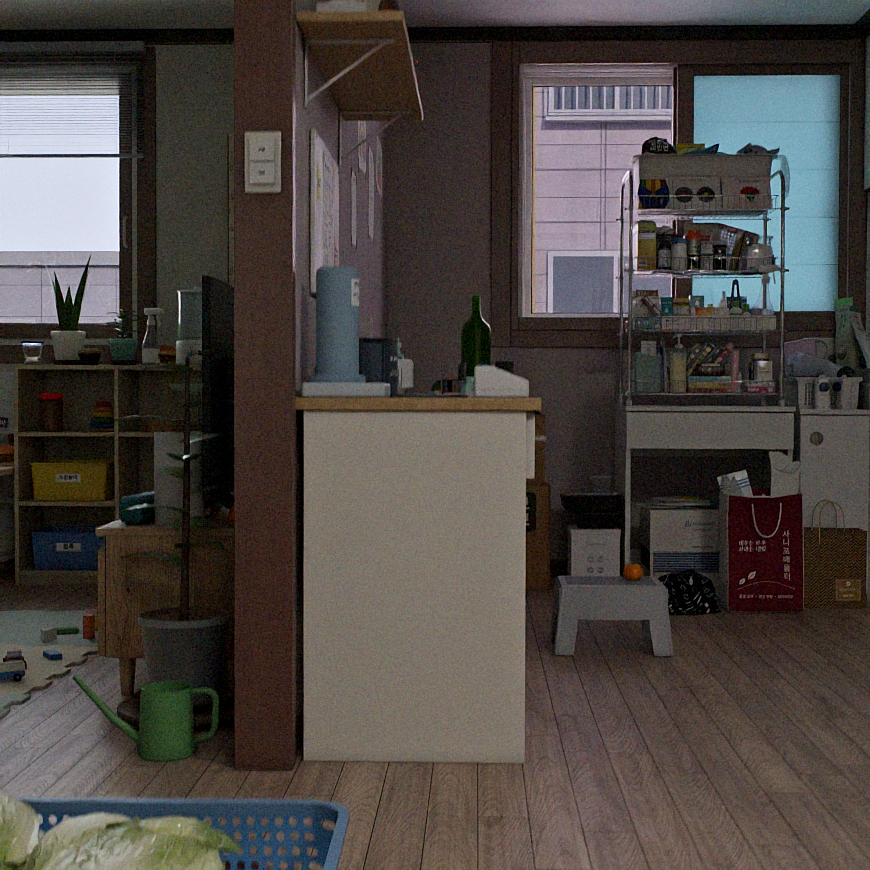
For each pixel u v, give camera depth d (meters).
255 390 2.524
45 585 5.003
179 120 5.277
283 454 2.526
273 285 2.518
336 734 2.607
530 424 2.597
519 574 2.586
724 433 4.656
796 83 5.208
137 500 3.180
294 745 2.568
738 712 3.024
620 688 3.269
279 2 2.503
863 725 2.907
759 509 4.419
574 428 5.257
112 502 4.967
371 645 2.599
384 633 2.598
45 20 5.105
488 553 2.587
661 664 3.564
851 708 3.066
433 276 5.259
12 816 1.353
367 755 2.606
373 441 2.588
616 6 4.899
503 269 5.229
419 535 2.590
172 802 1.446
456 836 2.165
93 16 5.049
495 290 5.233
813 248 5.223
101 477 4.987
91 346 5.296
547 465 5.264
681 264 4.705
